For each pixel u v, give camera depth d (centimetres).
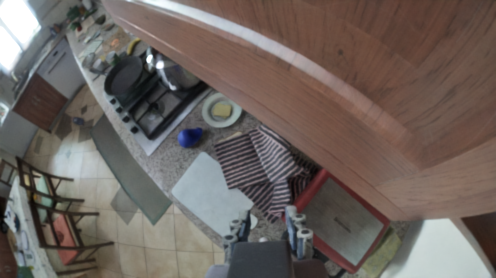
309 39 8.3
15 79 112.4
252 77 14.0
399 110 7.5
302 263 9.9
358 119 9.4
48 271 64.0
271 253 8.7
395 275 43.5
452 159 5.5
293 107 13.4
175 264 133.6
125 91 79.1
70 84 192.2
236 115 77.4
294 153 71.7
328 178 56.4
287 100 13.2
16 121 154.4
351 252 46.9
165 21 15.8
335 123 11.2
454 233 29.7
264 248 9.3
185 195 67.9
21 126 168.1
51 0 115.5
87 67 104.1
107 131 185.3
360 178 14.1
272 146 66.0
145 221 148.5
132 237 142.7
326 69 9.4
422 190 8.6
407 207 11.2
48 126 185.4
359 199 53.0
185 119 80.6
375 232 48.2
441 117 5.5
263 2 7.9
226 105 80.1
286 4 7.1
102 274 125.6
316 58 9.3
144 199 155.7
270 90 13.8
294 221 18.3
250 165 70.9
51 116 184.5
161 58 64.8
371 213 50.9
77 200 145.9
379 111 8.5
